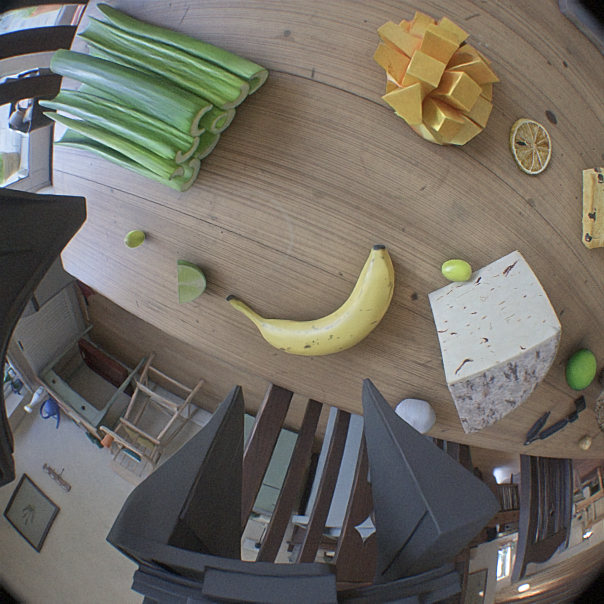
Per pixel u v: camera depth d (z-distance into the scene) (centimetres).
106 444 110.8
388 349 27.1
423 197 18.0
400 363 27.8
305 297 25.8
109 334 185.9
